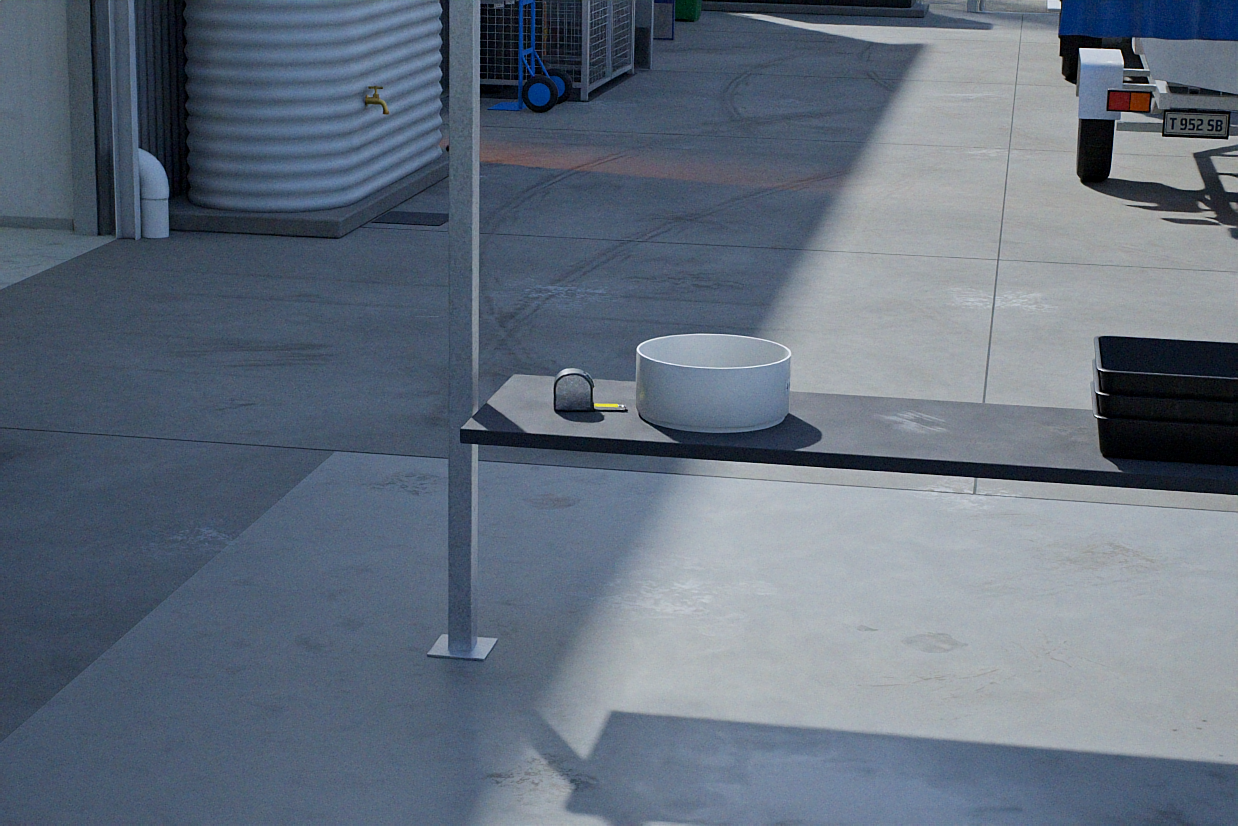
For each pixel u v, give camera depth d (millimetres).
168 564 5149
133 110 9006
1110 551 5380
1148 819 3908
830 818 3889
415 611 4875
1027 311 8094
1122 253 9271
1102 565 5275
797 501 5734
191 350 7240
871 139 12589
